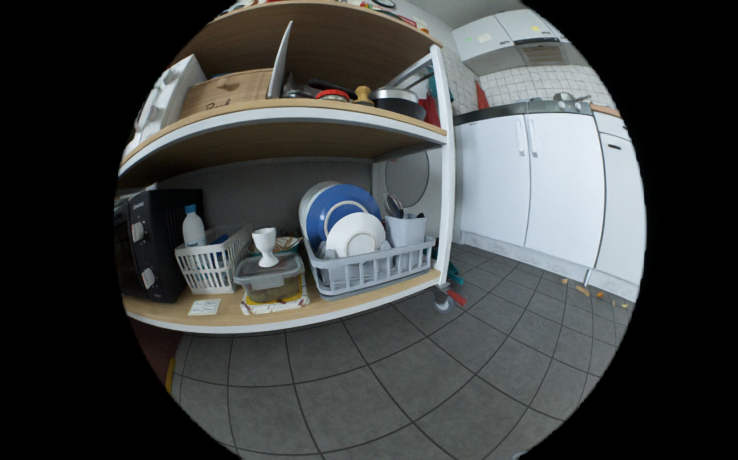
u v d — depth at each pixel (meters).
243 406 0.103
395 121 0.284
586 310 0.212
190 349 0.145
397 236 0.398
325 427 0.127
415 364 0.282
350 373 0.260
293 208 0.623
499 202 0.796
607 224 0.217
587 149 0.254
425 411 0.165
